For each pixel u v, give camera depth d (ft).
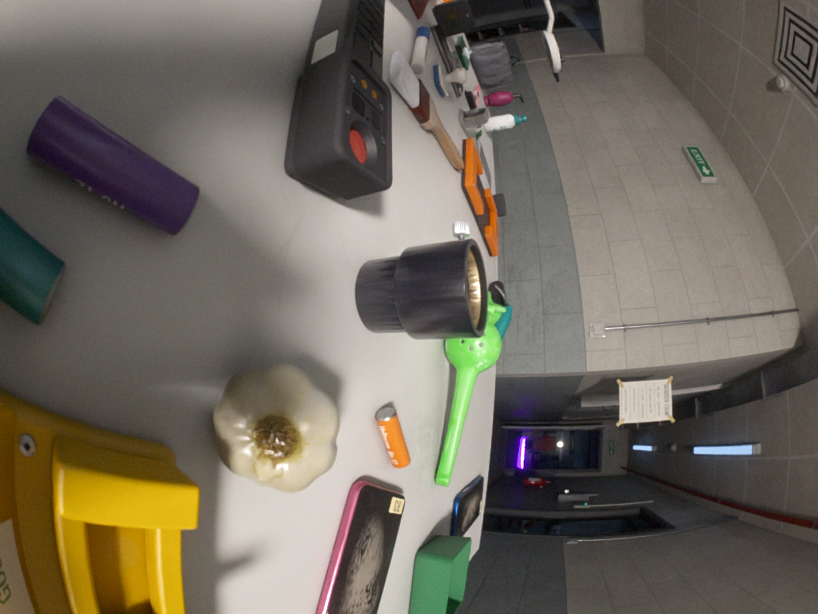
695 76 4.806
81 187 0.168
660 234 4.979
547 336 5.238
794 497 1.845
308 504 0.437
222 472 0.309
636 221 5.313
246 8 0.318
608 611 2.268
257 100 0.386
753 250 3.830
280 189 0.447
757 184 3.797
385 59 0.804
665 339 4.267
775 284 3.367
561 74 8.223
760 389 3.642
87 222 0.181
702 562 2.550
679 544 3.701
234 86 0.340
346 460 0.550
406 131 0.921
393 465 0.682
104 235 0.201
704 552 2.868
